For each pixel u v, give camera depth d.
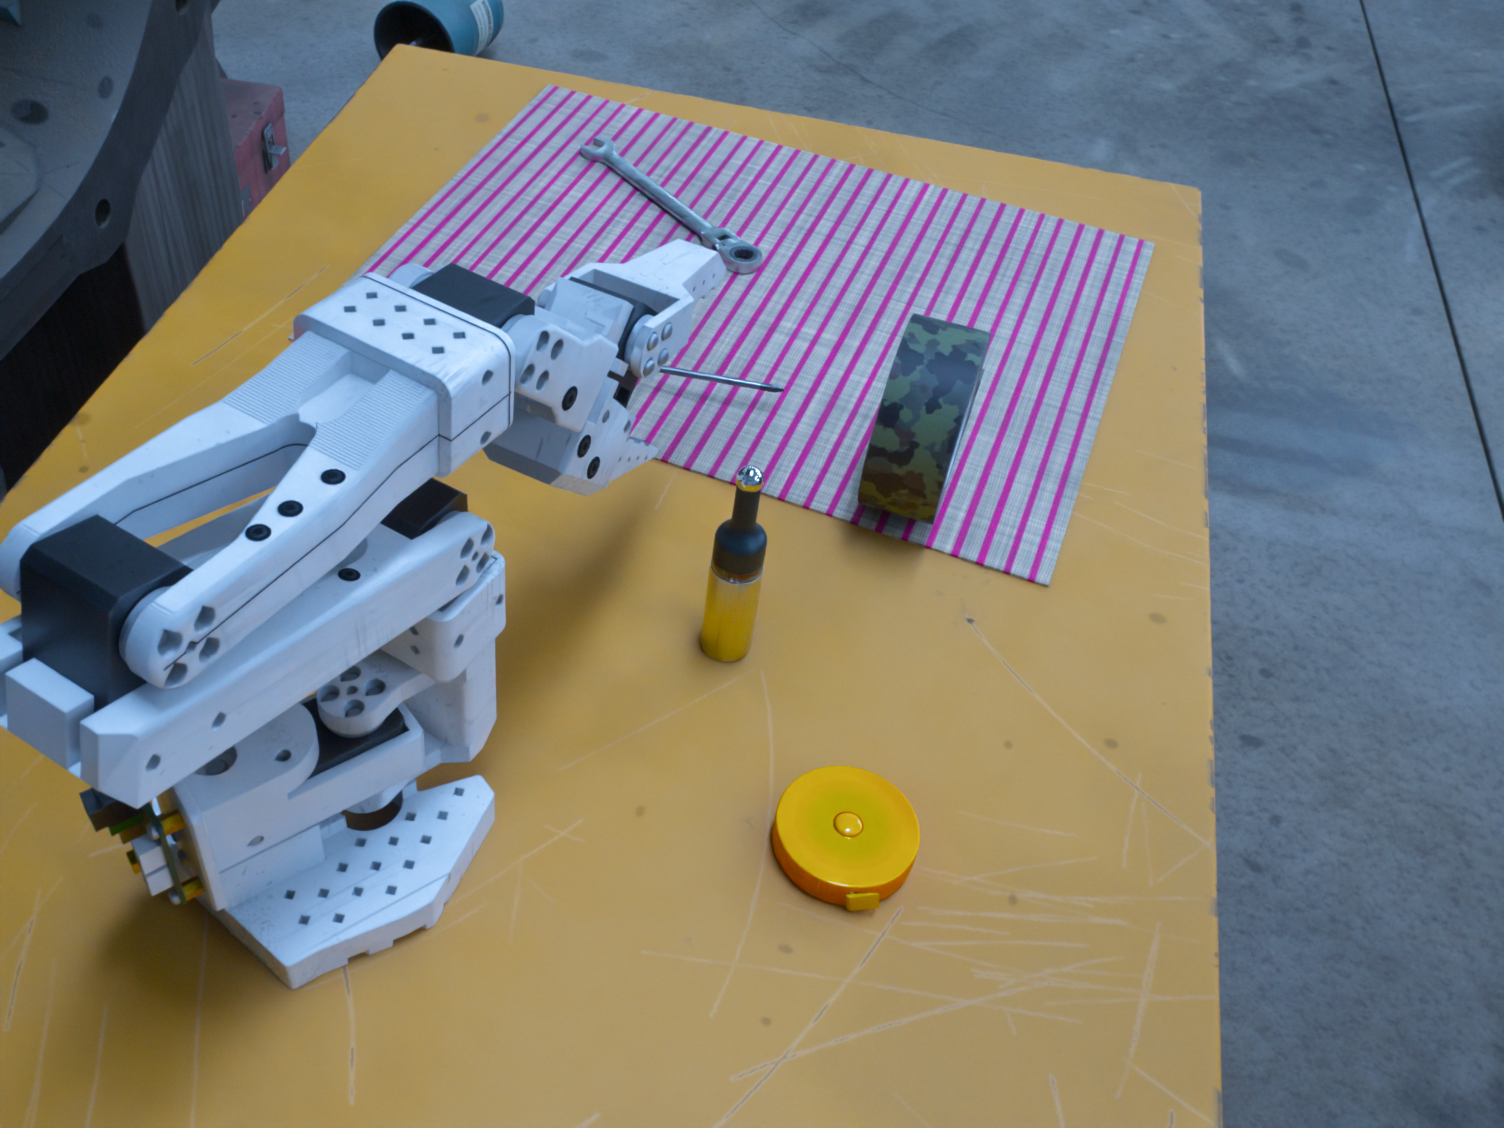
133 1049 0.442
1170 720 0.555
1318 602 1.699
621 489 0.632
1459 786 1.517
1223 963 1.355
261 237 0.754
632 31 2.651
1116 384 0.703
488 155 0.821
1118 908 0.495
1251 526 1.786
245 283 0.725
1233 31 2.785
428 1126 0.430
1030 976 0.475
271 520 0.339
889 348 0.712
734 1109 0.439
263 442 0.368
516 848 0.500
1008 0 2.830
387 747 0.453
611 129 0.849
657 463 0.645
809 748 0.537
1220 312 2.111
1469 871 1.442
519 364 0.399
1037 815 0.521
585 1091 0.440
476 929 0.477
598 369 0.441
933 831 0.514
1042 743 0.544
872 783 0.510
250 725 0.357
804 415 0.672
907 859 0.489
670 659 0.564
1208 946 0.487
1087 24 2.773
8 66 0.802
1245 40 2.759
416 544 0.403
